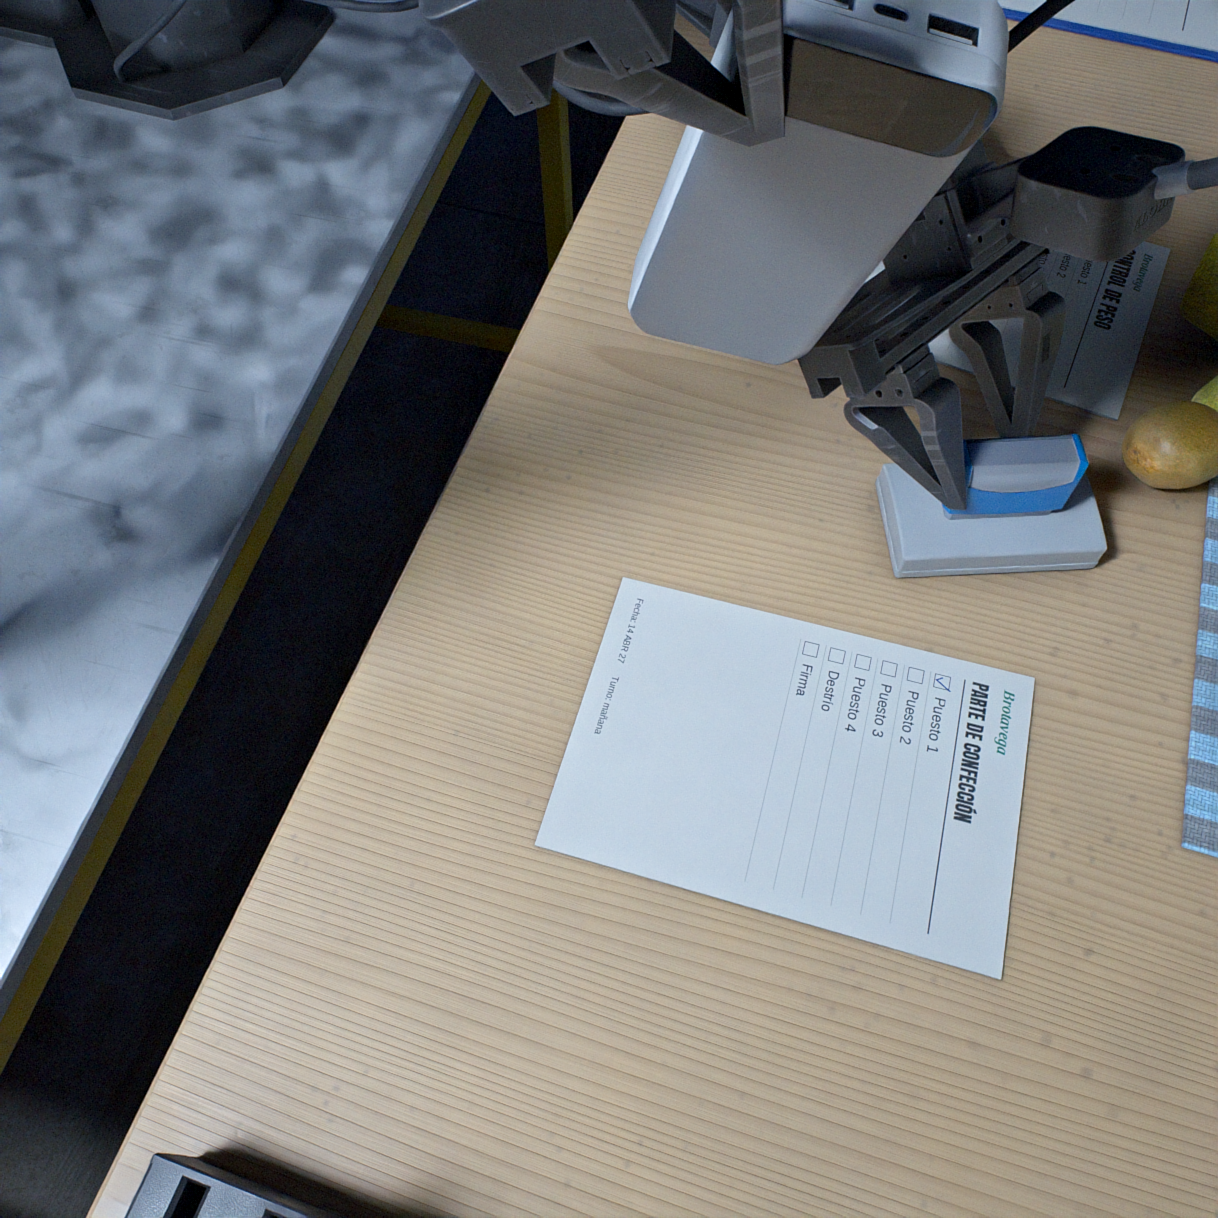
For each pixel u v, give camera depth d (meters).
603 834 0.486
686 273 0.349
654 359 0.624
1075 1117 0.429
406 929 0.469
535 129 1.882
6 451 0.640
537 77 0.190
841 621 0.539
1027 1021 0.446
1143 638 0.532
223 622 0.623
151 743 0.575
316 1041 0.447
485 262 1.726
